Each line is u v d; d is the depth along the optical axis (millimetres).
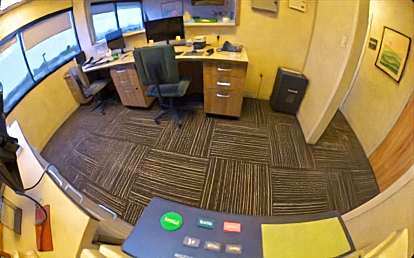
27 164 171
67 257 70
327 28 806
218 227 178
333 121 1647
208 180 1127
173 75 1116
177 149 1369
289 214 848
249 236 160
